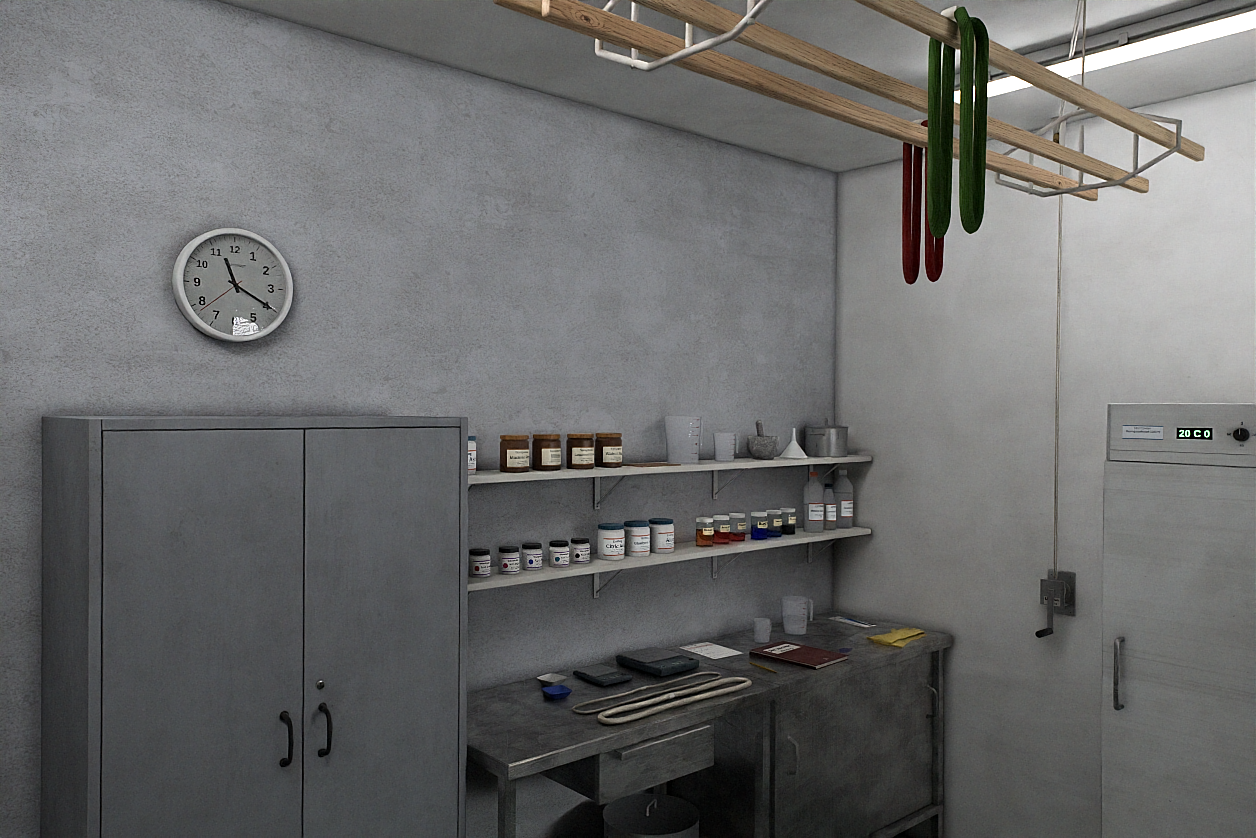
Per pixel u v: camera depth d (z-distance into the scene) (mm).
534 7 1314
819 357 4312
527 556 3093
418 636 2481
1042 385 3677
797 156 4083
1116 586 2876
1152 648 2804
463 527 2565
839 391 4376
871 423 4249
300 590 2272
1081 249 3567
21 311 2282
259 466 2203
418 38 2803
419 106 2963
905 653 3722
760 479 4057
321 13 2634
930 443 4033
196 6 2530
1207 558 2696
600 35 1264
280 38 2677
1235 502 2644
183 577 2099
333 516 2323
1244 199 3179
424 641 2493
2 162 2254
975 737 3894
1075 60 2802
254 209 2635
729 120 3576
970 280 3895
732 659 3539
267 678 2224
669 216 3679
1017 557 3756
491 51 2899
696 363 3790
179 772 2102
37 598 2313
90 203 2373
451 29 2734
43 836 2295
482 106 3114
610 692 3122
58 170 2328
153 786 2068
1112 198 3485
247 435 2184
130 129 2430
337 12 2626
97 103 2381
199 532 2119
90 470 1976
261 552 2209
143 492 2043
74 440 2063
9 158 2263
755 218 4009
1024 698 3740
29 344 2293
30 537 2301
